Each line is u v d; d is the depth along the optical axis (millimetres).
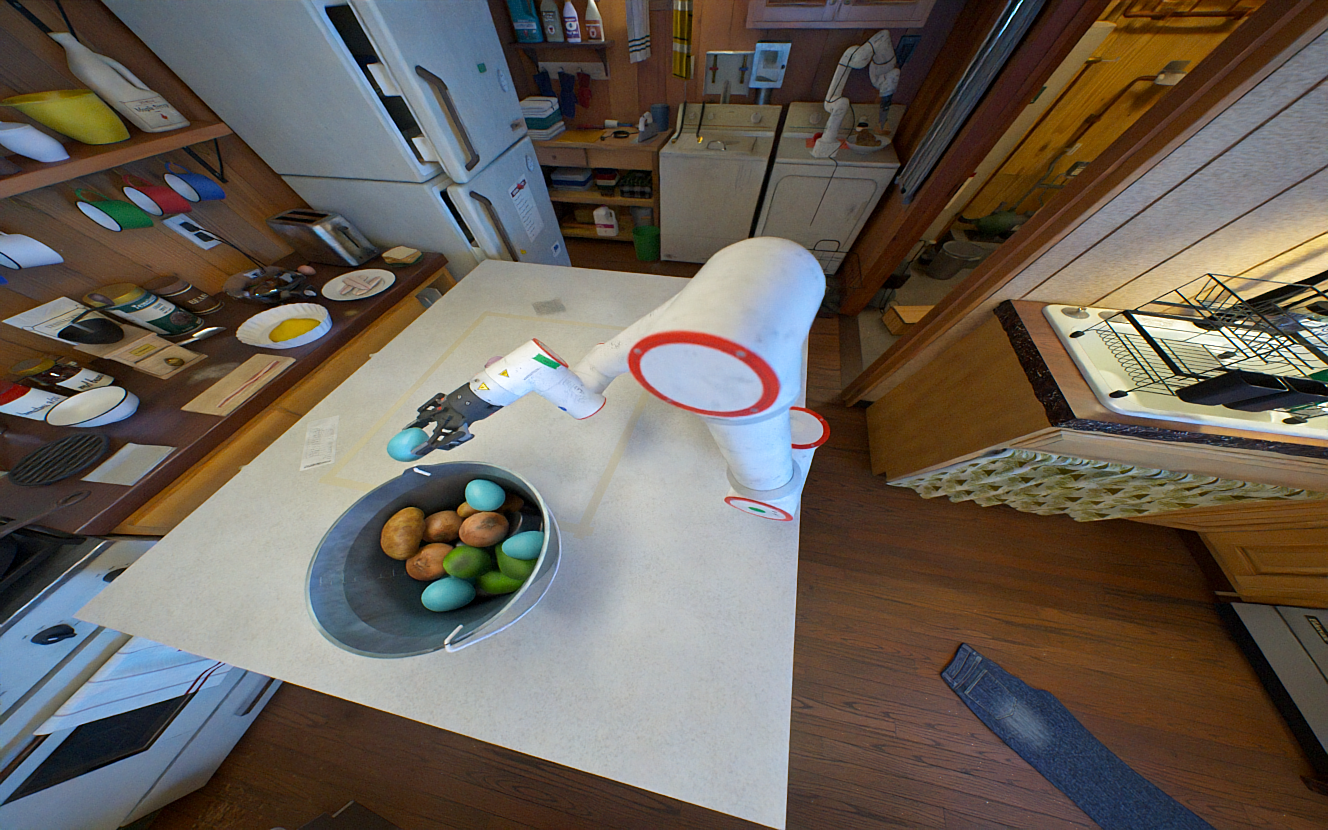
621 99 2406
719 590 617
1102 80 1908
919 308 2246
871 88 2118
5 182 731
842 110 1796
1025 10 1172
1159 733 1094
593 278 1250
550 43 2084
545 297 1182
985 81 1313
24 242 795
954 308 1217
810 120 2144
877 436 1709
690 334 196
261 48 874
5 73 806
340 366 1115
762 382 215
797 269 245
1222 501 1051
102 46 910
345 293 1185
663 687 535
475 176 1216
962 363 1255
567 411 594
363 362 1185
